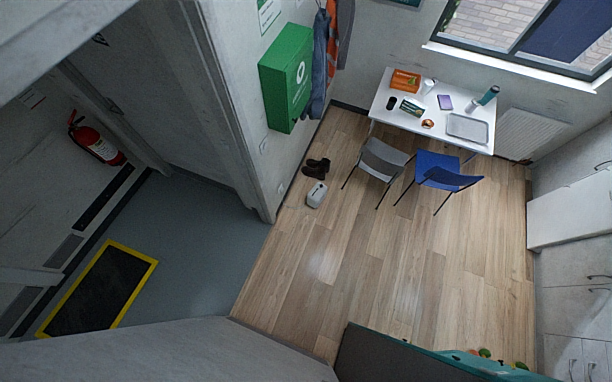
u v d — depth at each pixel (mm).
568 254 1981
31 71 374
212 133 1368
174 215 2434
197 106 1183
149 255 2259
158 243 2309
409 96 2236
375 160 1908
